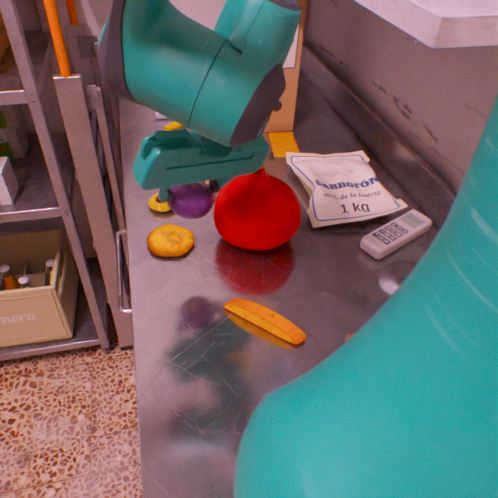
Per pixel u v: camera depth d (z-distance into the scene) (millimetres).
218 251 820
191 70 410
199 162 618
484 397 130
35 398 1521
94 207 1241
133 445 1412
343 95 1222
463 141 838
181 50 407
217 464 536
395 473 147
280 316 677
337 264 803
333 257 817
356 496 153
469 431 134
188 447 551
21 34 917
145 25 387
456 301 139
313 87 1407
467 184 142
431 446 141
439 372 142
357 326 699
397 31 997
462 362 136
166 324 692
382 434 153
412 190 962
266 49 433
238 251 822
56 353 1658
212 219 891
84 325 1633
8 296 1393
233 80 413
